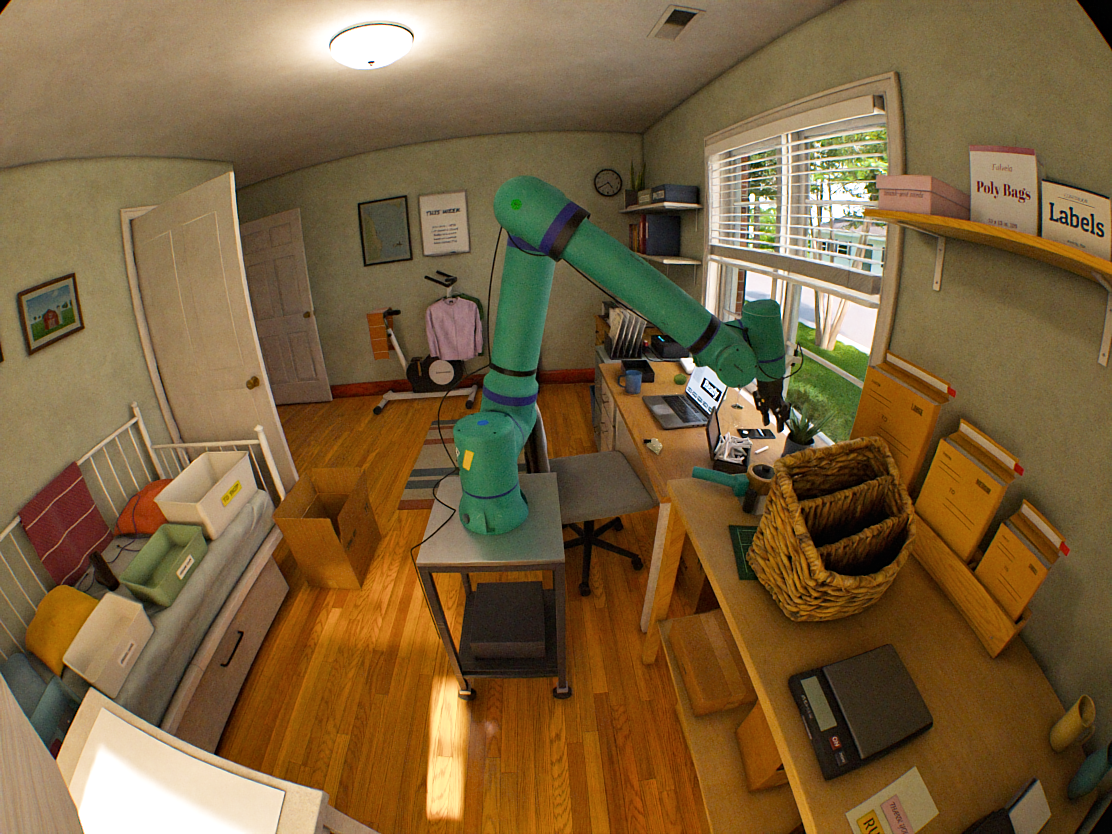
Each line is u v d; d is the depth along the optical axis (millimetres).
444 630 1117
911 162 693
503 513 1071
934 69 451
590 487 1776
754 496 918
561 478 1838
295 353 3824
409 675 1417
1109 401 228
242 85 1129
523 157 3237
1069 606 281
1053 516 383
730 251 1912
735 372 821
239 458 1636
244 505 1575
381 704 1285
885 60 604
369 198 3315
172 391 1842
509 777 1053
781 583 665
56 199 772
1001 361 549
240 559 1423
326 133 2270
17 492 721
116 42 353
